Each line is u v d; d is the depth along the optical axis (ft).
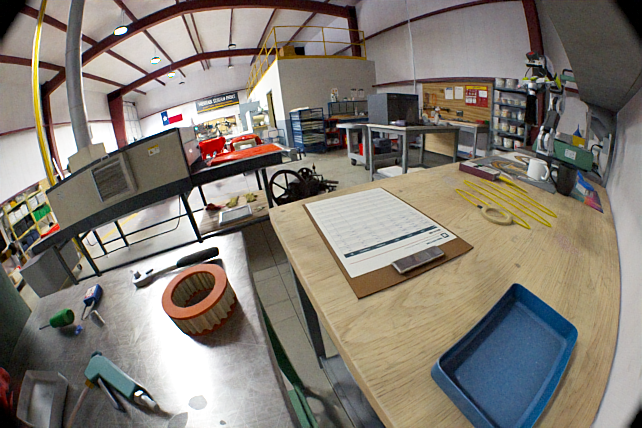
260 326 0.778
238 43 25.704
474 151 10.628
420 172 2.217
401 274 0.935
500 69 8.046
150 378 0.521
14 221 4.200
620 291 0.356
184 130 5.216
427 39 11.702
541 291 0.642
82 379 0.387
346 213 1.513
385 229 1.278
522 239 0.988
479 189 1.695
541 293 0.633
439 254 0.972
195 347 0.679
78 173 3.279
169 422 0.388
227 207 7.654
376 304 0.821
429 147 9.987
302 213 1.613
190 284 0.917
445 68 11.765
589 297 0.466
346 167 13.314
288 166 15.239
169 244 7.241
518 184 1.742
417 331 0.677
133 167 4.138
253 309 0.857
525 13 3.951
